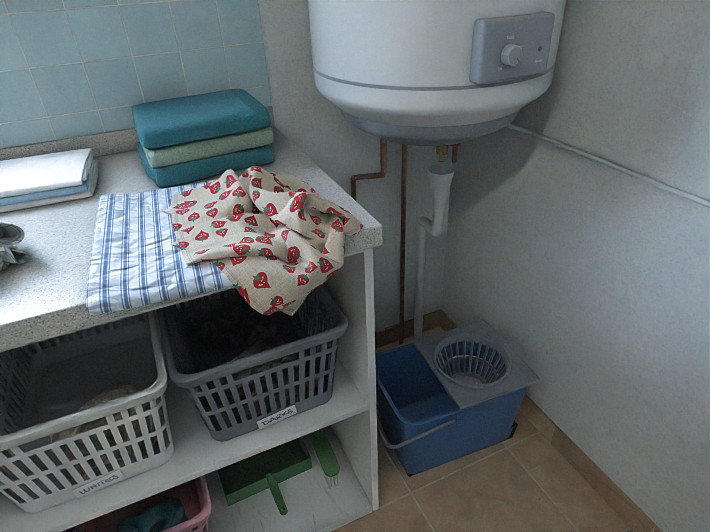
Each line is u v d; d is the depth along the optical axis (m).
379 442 1.522
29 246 0.799
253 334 1.225
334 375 1.078
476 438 1.424
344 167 1.439
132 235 0.782
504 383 1.343
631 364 1.142
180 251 0.736
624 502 1.268
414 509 1.338
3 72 0.995
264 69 1.205
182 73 1.133
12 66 0.996
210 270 0.695
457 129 0.953
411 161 1.528
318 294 1.089
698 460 1.045
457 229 1.671
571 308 1.273
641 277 1.056
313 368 1.008
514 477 1.406
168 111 0.999
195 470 0.977
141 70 1.095
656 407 1.109
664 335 1.041
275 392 1.001
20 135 1.059
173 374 0.873
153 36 1.074
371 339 0.993
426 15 0.799
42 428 0.788
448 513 1.325
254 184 0.837
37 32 0.987
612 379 1.207
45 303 0.666
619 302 1.127
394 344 1.885
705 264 0.921
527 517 1.308
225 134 0.969
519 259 1.413
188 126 0.929
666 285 1.006
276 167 1.041
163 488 0.957
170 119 0.951
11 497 0.865
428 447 1.352
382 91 0.887
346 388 1.141
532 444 1.494
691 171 0.900
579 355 1.291
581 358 1.287
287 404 1.088
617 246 1.091
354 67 0.895
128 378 1.188
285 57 1.218
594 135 1.071
